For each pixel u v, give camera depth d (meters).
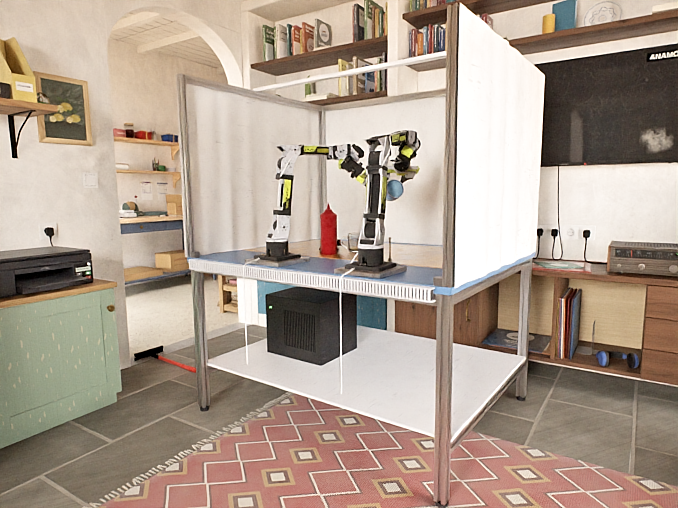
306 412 2.214
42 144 2.351
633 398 2.339
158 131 5.545
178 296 4.767
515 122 1.796
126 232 4.654
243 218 2.441
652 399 2.325
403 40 2.835
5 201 2.231
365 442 1.945
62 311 2.070
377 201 1.717
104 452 1.899
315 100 3.150
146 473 1.748
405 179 2.026
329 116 2.866
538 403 2.293
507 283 2.869
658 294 2.088
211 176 2.250
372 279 1.576
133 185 5.320
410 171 1.995
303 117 2.760
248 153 2.431
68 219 2.481
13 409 1.938
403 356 2.303
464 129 1.395
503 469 1.745
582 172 2.591
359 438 1.977
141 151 5.376
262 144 2.513
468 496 1.595
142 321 3.845
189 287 5.218
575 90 2.495
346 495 1.605
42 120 2.324
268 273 1.823
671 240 2.408
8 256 1.980
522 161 1.936
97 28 2.544
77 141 2.473
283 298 2.277
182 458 1.851
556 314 2.356
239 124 2.374
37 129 2.328
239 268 1.915
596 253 2.601
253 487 1.656
